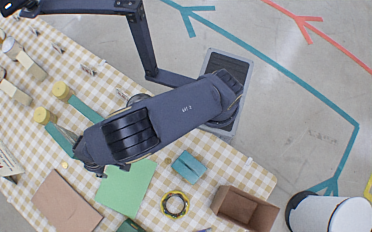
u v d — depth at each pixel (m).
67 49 1.098
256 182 0.968
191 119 0.457
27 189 0.946
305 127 1.780
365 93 1.853
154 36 1.938
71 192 0.931
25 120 1.017
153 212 0.938
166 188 0.961
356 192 1.660
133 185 0.952
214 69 0.804
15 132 1.003
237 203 0.948
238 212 0.939
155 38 1.934
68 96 0.985
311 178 1.692
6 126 1.009
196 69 1.875
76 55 1.090
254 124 1.782
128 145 0.348
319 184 1.680
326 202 1.263
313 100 1.829
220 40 1.935
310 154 1.733
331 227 1.057
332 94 1.844
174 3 2.015
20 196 0.937
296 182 1.686
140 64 1.881
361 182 1.678
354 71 1.898
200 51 1.910
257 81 1.858
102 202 0.934
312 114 1.803
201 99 0.496
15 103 1.035
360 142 1.754
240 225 0.761
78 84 1.057
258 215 0.869
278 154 1.733
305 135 1.766
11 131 1.004
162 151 0.994
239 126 1.778
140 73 1.864
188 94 0.469
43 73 1.029
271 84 1.854
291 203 1.641
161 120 0.402
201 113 0.484
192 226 0.927
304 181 1.687
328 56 1.923
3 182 0.947
